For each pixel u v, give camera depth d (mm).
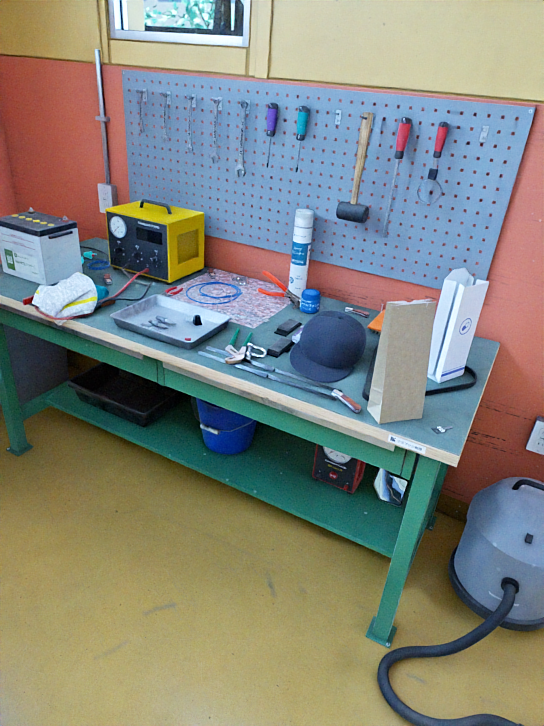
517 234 1571
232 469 1983
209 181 1992
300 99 1702
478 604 1660
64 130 2250
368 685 1500
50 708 1386
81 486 2111
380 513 1837
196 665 1514
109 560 1809
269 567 1832
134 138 2076
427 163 1597
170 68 1897
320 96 1668
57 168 2360
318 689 1480
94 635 1570
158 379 1624
